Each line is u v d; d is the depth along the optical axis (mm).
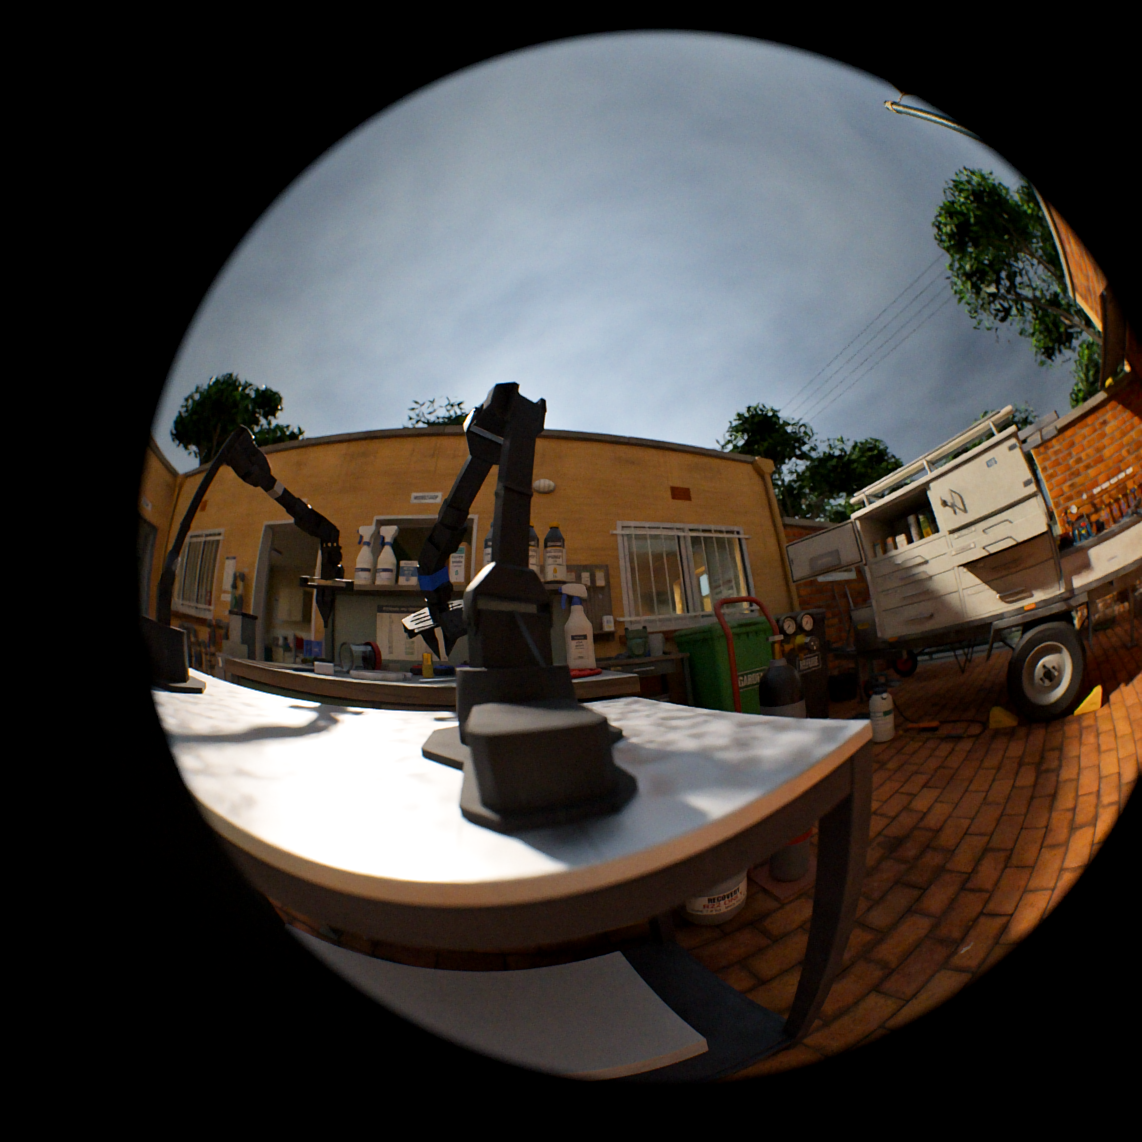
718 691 1987
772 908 536
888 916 312
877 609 1909
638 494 3048
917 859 485
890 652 2016
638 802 151
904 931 222
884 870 519
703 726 312
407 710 448
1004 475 1020
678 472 3310
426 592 495
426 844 80
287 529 1655
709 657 2079
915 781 970
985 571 1185
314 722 198
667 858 105
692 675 2308
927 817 673
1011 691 929
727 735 266
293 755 100
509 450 351
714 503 3367
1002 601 1070
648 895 95
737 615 3069
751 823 130
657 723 352
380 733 239
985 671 1918
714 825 121
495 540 327
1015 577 997
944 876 335
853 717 2161
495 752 128
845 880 149
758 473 3769
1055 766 351
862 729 197
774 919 483
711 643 2049
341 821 65
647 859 101
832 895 152
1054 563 755
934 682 2351
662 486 3180
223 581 983
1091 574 512
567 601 1189
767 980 241
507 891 69
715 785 164
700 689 2204
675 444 3355
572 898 81
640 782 181
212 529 916
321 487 1817
